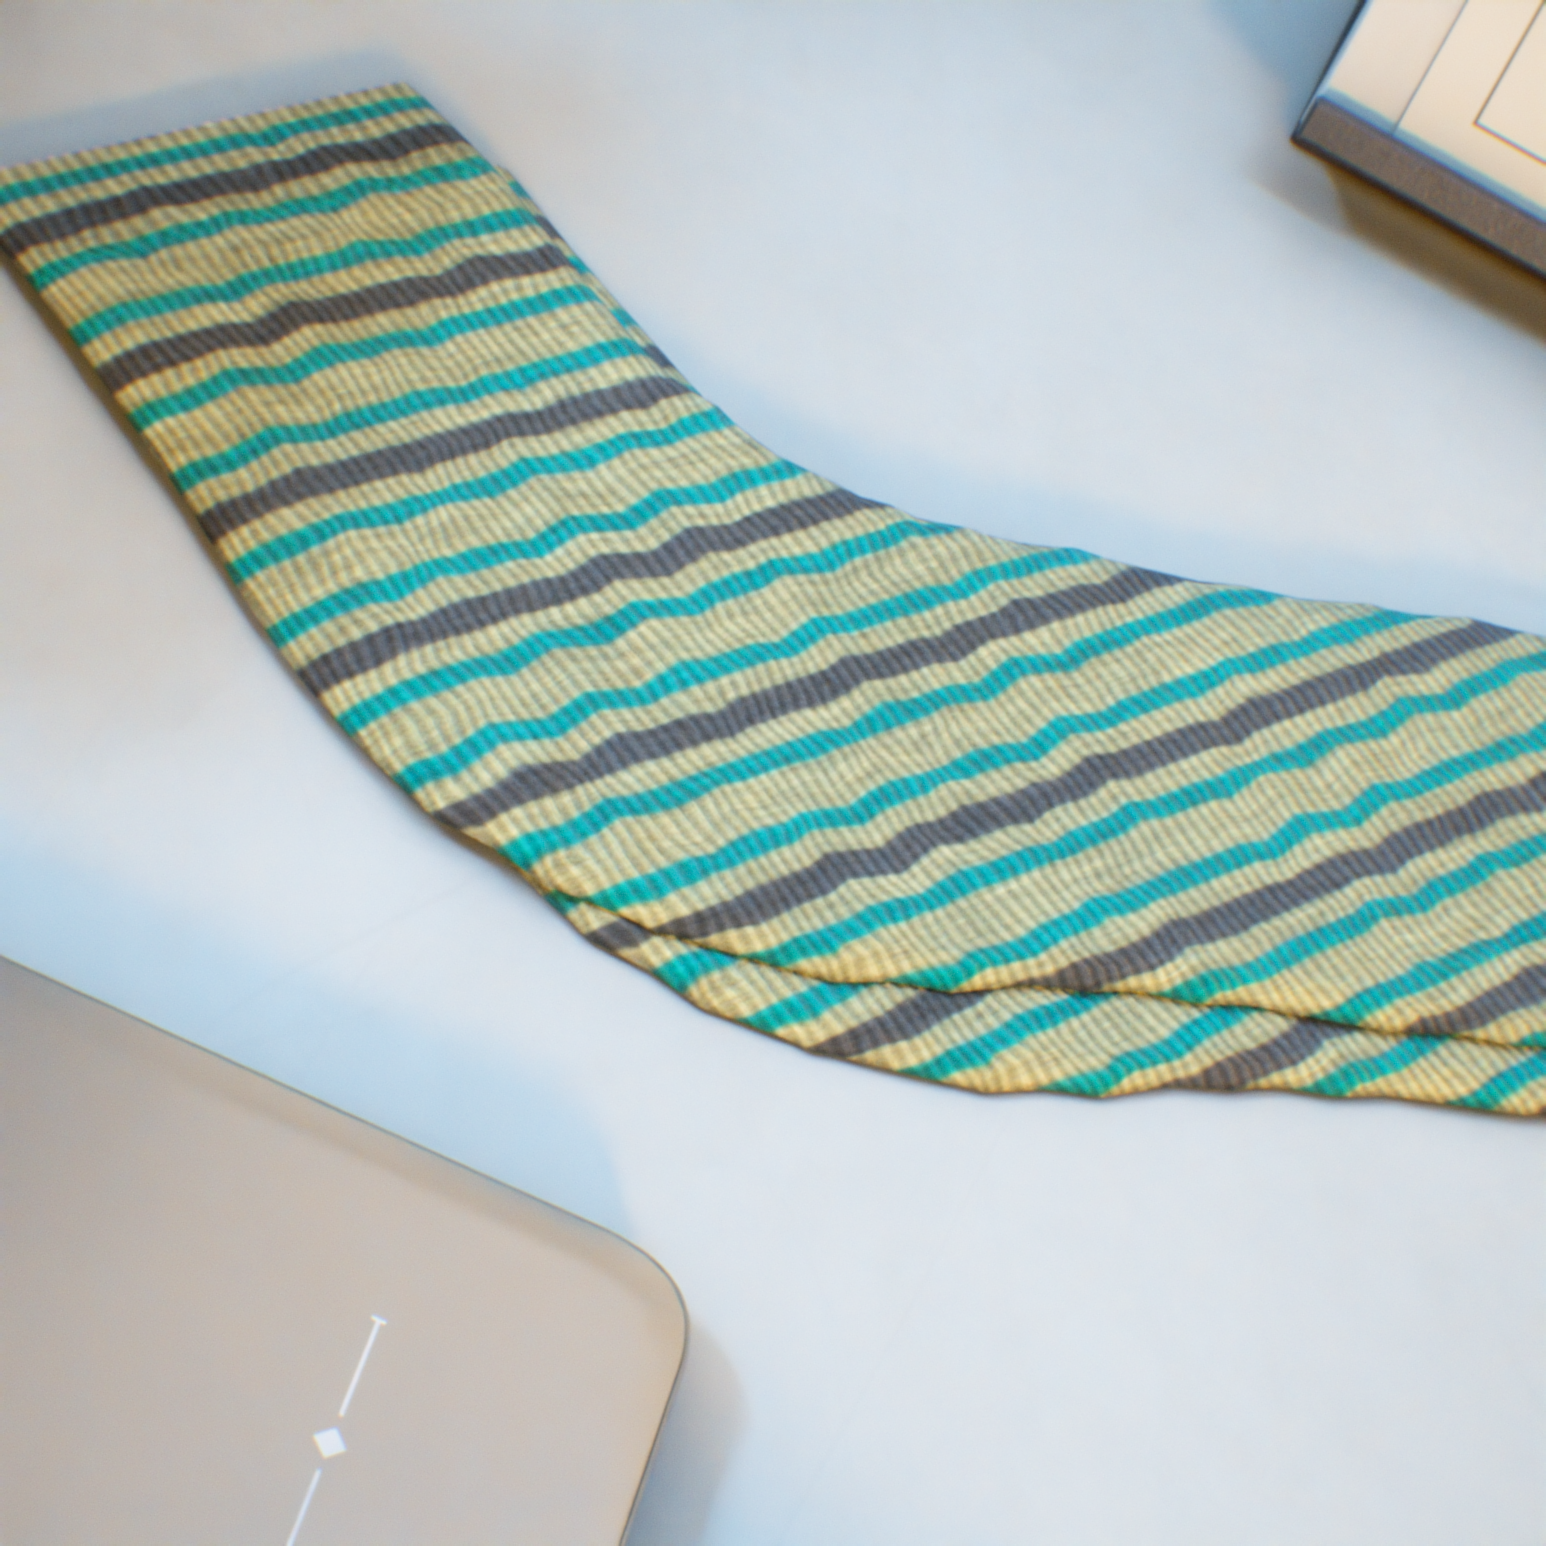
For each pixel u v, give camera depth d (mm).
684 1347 456
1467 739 564
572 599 524
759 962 501
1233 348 608
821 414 569
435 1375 442
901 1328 478
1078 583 558
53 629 499
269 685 506
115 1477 422
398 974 485
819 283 586
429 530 523
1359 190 642
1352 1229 511
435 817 498
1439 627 578
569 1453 442
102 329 526
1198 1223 503
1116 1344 488
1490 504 606
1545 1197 525
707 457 548
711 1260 475
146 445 523
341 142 563
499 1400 443
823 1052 498
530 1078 483
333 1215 451
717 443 550
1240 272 620
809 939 502
